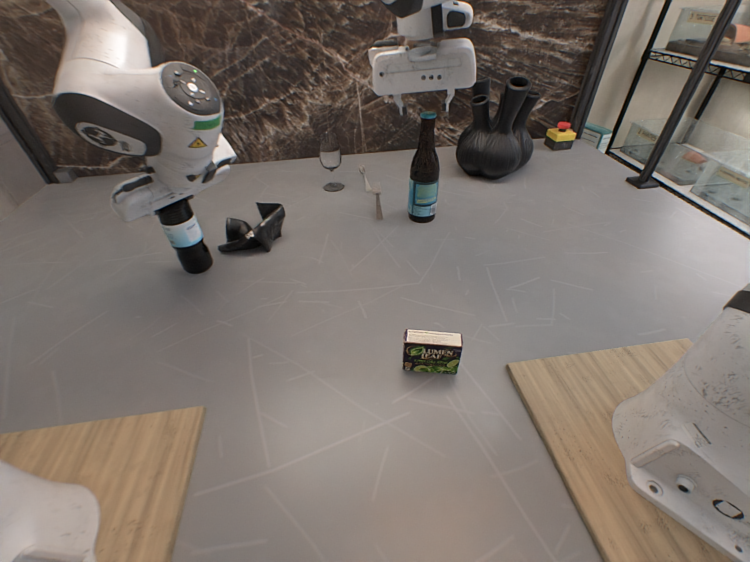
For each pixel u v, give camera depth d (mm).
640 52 1655
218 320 665
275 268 779
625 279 716
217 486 446
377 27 1029
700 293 679
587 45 1137
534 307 665
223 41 1000
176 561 390
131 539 396
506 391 534
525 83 897
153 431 490
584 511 403
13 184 1386
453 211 941
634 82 1673
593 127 1613
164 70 411
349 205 983
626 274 728
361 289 718
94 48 408
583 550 386
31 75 990
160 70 410
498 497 427
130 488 436
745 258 755
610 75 1706
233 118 1133
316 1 971
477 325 636
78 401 544
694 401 362
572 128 1282
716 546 371
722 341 331
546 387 523
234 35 995
